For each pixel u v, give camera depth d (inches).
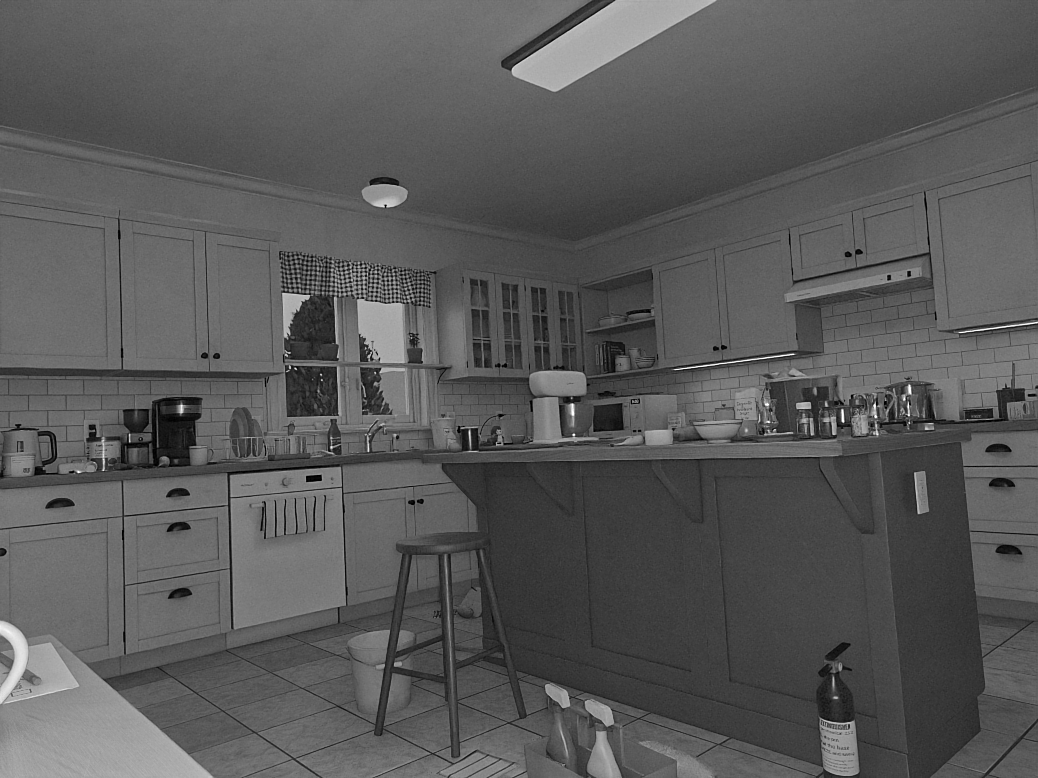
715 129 157.99
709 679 91.33
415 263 202.66
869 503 76.08
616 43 115.42
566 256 243.60
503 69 127.35
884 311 170.68
